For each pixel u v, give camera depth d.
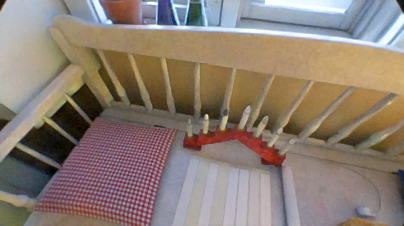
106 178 0.504
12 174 0.524
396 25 0.444
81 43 0.543
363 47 0.371
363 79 0.430
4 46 0.444
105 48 0.538
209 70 0.695
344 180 0.623
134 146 0.575
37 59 0.534
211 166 0.642
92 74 0.673
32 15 0.495
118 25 0.477
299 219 0.540
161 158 0.582
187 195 0.574
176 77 0.767
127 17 0.501
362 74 0.420
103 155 0.550
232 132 0.555
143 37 0.476
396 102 0.616
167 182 0.606
